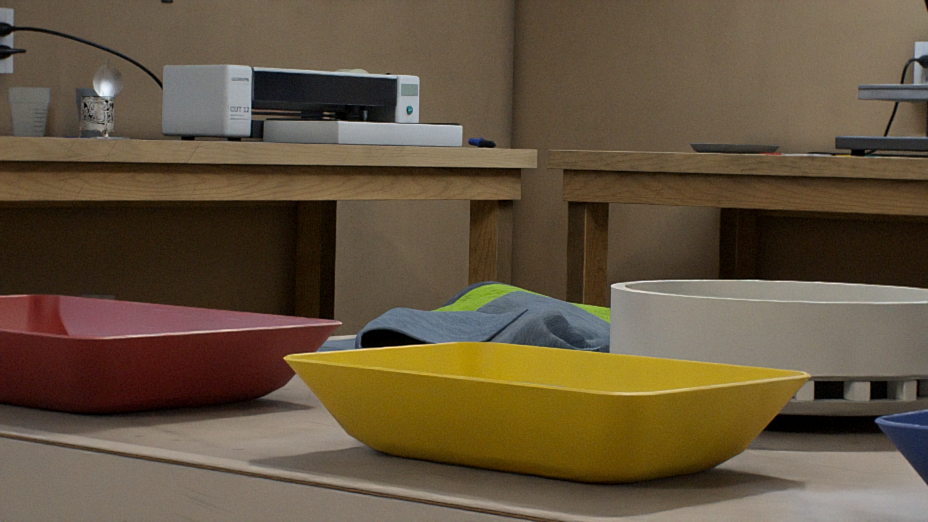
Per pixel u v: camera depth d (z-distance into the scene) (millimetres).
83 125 3698
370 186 3991
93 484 719
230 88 3990
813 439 775
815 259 4674
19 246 4139
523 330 935
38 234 4171
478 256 4321
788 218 4714
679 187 4126
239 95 4007
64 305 960
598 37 5021
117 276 4319
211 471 684
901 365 787
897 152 4545
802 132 4687
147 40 4347
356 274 4821
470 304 1055
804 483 670
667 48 4902
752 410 675
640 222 4958
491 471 680
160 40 4372
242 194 3757
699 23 4847
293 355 716
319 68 4705
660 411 636
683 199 4120
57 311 960
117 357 774
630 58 4966
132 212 4340
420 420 681
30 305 961
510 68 5174
